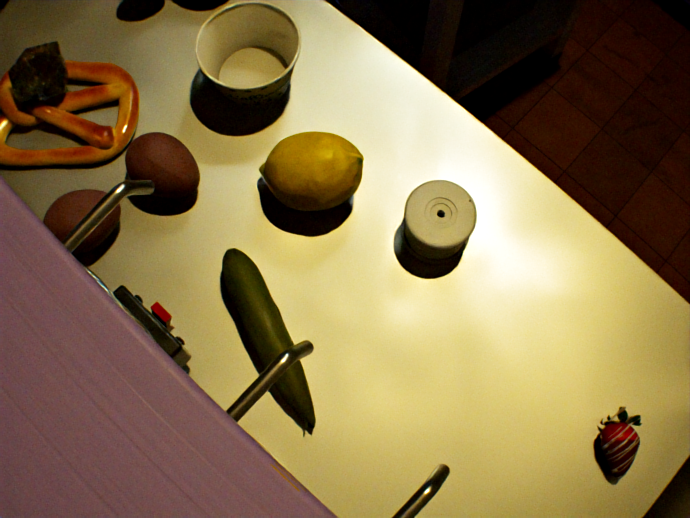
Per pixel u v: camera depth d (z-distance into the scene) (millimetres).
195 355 739
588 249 780
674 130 1830
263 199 784
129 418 206
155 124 805
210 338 744
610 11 1923
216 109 811
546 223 787
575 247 780
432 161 802
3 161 775
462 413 731
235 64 823
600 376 744
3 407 205
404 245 775
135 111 793
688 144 1821
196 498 200
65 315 213
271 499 201
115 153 784
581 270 774
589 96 1846
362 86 824
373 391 734
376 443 721
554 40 1733
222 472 203
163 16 844
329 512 202
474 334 753
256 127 807
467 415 731
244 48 829
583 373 745
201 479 202
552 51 1769
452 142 808
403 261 771
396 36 1623
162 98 814
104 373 209
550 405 735
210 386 731
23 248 218
